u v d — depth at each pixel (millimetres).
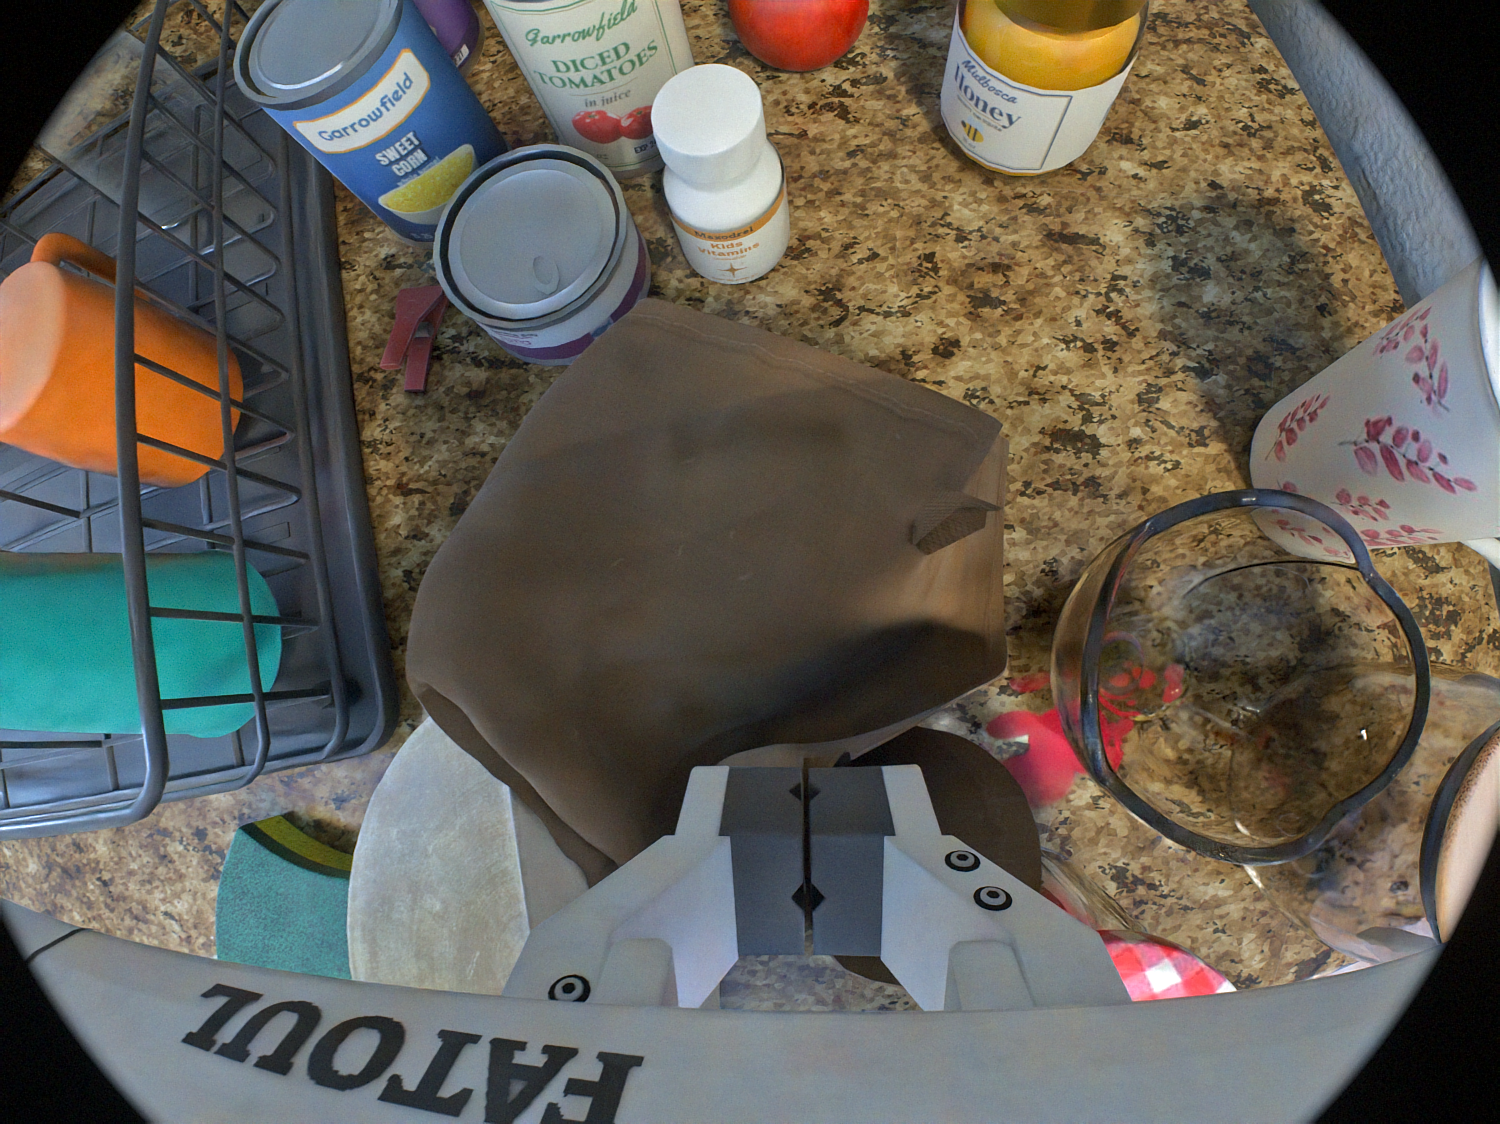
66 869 337
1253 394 283
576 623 166
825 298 312
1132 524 284
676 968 72
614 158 318
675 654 174
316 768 321
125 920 328
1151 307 292
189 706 211
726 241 280
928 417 166
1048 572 287
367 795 316
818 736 240
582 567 168
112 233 373
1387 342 193
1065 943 58
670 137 236
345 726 292
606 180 290
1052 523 289
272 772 308
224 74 283
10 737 347
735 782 89
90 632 217
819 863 79
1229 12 301
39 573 208
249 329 349
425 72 257
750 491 168
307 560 297
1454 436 163
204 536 235
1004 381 298
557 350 311
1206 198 294
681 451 178
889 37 323
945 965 69
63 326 226
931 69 318
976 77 256
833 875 79
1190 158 297
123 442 205
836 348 309
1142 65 304
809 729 240
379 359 340
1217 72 299
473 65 352
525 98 346
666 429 181
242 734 324
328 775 320
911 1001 276
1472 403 152
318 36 238
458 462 327
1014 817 133
